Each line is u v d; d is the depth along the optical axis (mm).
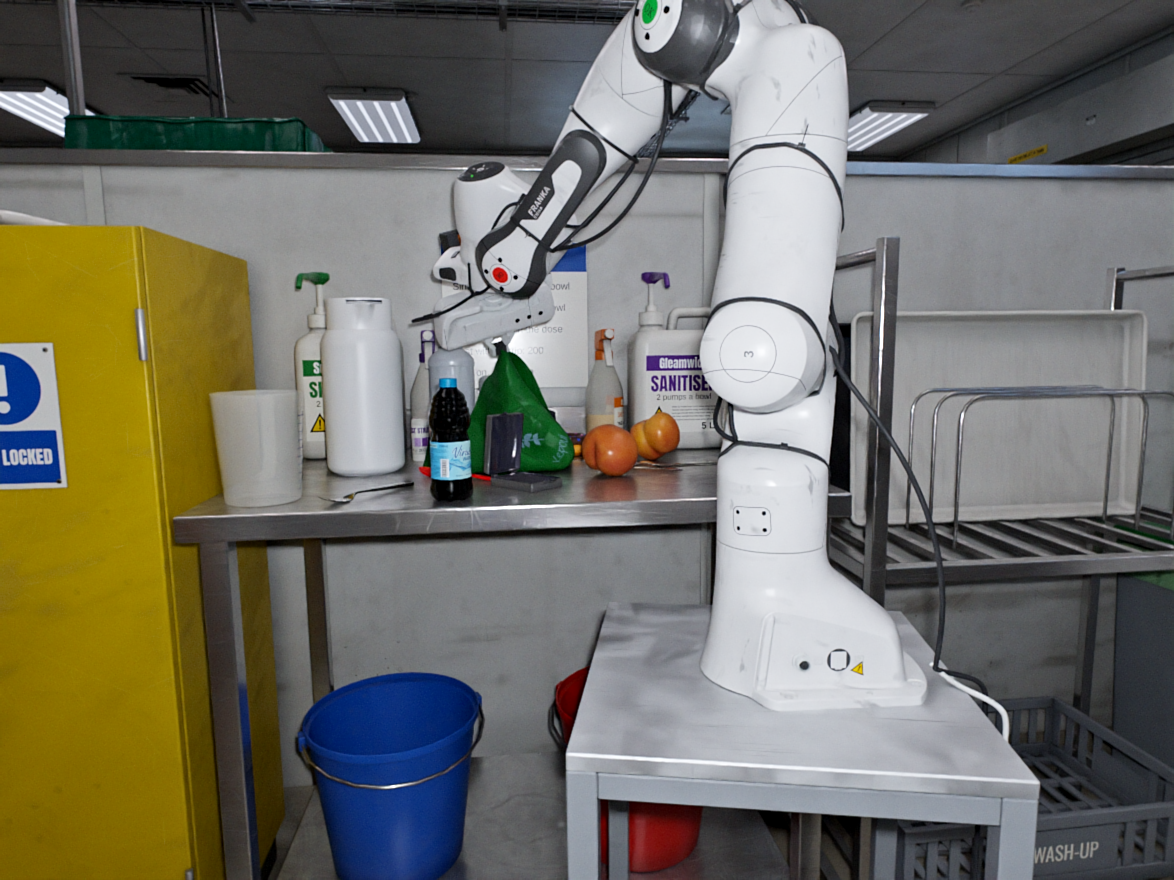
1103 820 1281
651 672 780
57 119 5983
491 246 976
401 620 1606
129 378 1030
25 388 1015
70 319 1012
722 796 616
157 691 1090
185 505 1140
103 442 1037
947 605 1747
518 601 1629
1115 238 1677
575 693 1380
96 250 1005
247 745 1019
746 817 1371
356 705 1355
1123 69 5047
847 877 1493
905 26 4607
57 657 1067
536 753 1593
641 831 1210
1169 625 1560
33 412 1020
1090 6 4359
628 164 1528
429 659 1624
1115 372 1463
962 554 1735
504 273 984
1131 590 1647
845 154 690
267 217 1471
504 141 7105
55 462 1031
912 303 1643
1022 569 1161
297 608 1577
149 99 5790
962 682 1778
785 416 757
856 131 6596
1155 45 4798
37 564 1048
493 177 1023
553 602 1639
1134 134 4588
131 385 1032
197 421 1193
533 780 1495
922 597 1737
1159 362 1728
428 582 1601
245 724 1014
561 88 5651
